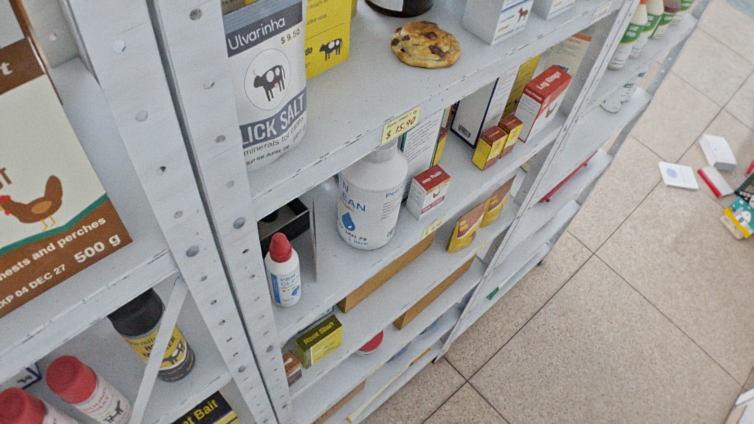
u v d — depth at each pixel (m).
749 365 2.182
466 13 0.581
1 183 0.271
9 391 0.443
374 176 0.634
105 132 0.452
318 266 0.738
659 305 2.347
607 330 2.249
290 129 0.430
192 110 0.308
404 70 0.538
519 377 2.089
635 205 2.713
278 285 0.640
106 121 0.461
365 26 0.580
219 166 0.362
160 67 0.270
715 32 4.032
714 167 2.935
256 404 0.805
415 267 1.111
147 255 0.382
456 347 2.149
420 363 1.940
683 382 2.117
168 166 0.326
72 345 0.631
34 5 0.443
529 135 0.908
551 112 0.927
